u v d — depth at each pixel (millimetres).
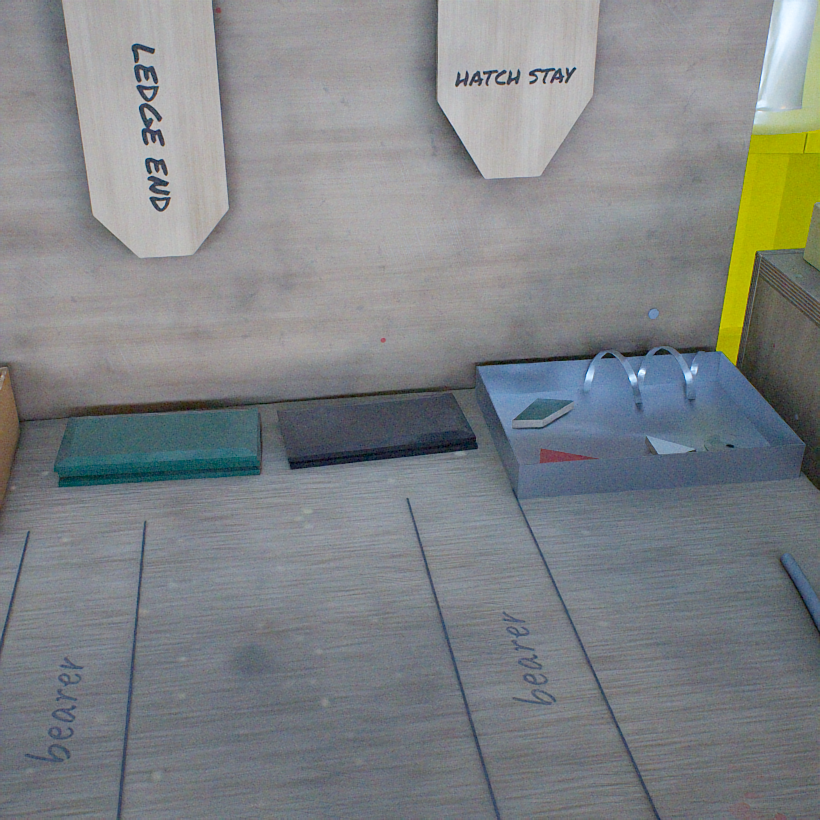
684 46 832
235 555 736
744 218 2396
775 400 912
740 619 681
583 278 916
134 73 761
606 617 682
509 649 656
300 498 797
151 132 781
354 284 886
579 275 914
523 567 726
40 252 831
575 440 869
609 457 846
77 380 889
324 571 721
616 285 924
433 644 659
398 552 740
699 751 586
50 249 832
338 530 762
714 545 749
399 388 940
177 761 579
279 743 590
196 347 891
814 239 888
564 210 883
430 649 655
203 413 865
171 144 788
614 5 808
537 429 884
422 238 875
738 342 2557
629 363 938
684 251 919
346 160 834
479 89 803
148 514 778
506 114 815
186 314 875
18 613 683
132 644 658
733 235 919
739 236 2414
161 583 710
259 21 774
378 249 874
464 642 661
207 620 678
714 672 639
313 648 656
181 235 820
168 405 913
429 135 834
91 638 663
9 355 869
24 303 849
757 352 938
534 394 936
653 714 610
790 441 830
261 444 864
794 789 564
